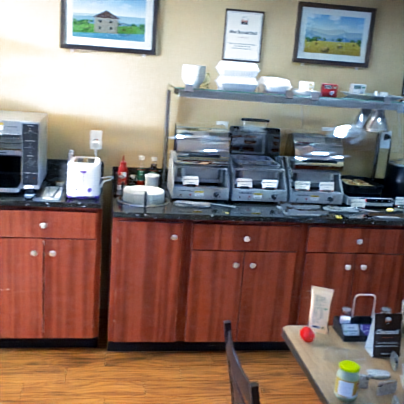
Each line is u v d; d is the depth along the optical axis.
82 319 3.323
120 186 3.561
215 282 3.334
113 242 3.205
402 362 2.023
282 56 3.739
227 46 3.659
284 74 3.770
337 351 2.064
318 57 3.765
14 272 3.196
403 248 3.457
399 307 3.577
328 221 3.311
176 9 3.572
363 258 3.435
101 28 3.526
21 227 3.140
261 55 3.718
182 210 3.241
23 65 3.523
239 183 3.488
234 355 1.819
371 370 1.932
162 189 3.430
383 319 2.042
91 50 3.559
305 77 3.795
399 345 2.056
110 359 3.355
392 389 1.819
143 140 3.743
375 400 1.782
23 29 3.472
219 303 3.371
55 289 3.255
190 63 3.665
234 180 3.582
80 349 3.438
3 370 3.162
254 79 3.376
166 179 3.807
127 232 3.183
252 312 3.416
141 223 3.182
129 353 3.436
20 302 3.244
